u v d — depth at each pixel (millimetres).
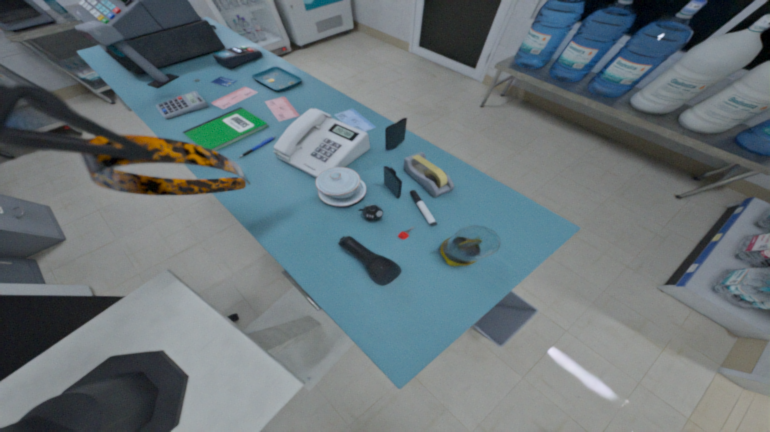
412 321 424
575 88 1515
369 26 2617
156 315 427
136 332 414
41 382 379
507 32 1780
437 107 2062
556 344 1157
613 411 1028
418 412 1034
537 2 1540
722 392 1057
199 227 1500
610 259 1367
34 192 1652
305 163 582
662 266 1343
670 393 1057
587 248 1402
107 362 384
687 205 1541
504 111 2026
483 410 1035
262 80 794
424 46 2353
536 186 1630
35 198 1626
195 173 601
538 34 1432
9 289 1011
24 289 1052
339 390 1076
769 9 1070
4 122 133
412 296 446
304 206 548
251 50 839
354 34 2730
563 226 515
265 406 361
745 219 1335
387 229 516
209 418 355
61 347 403
